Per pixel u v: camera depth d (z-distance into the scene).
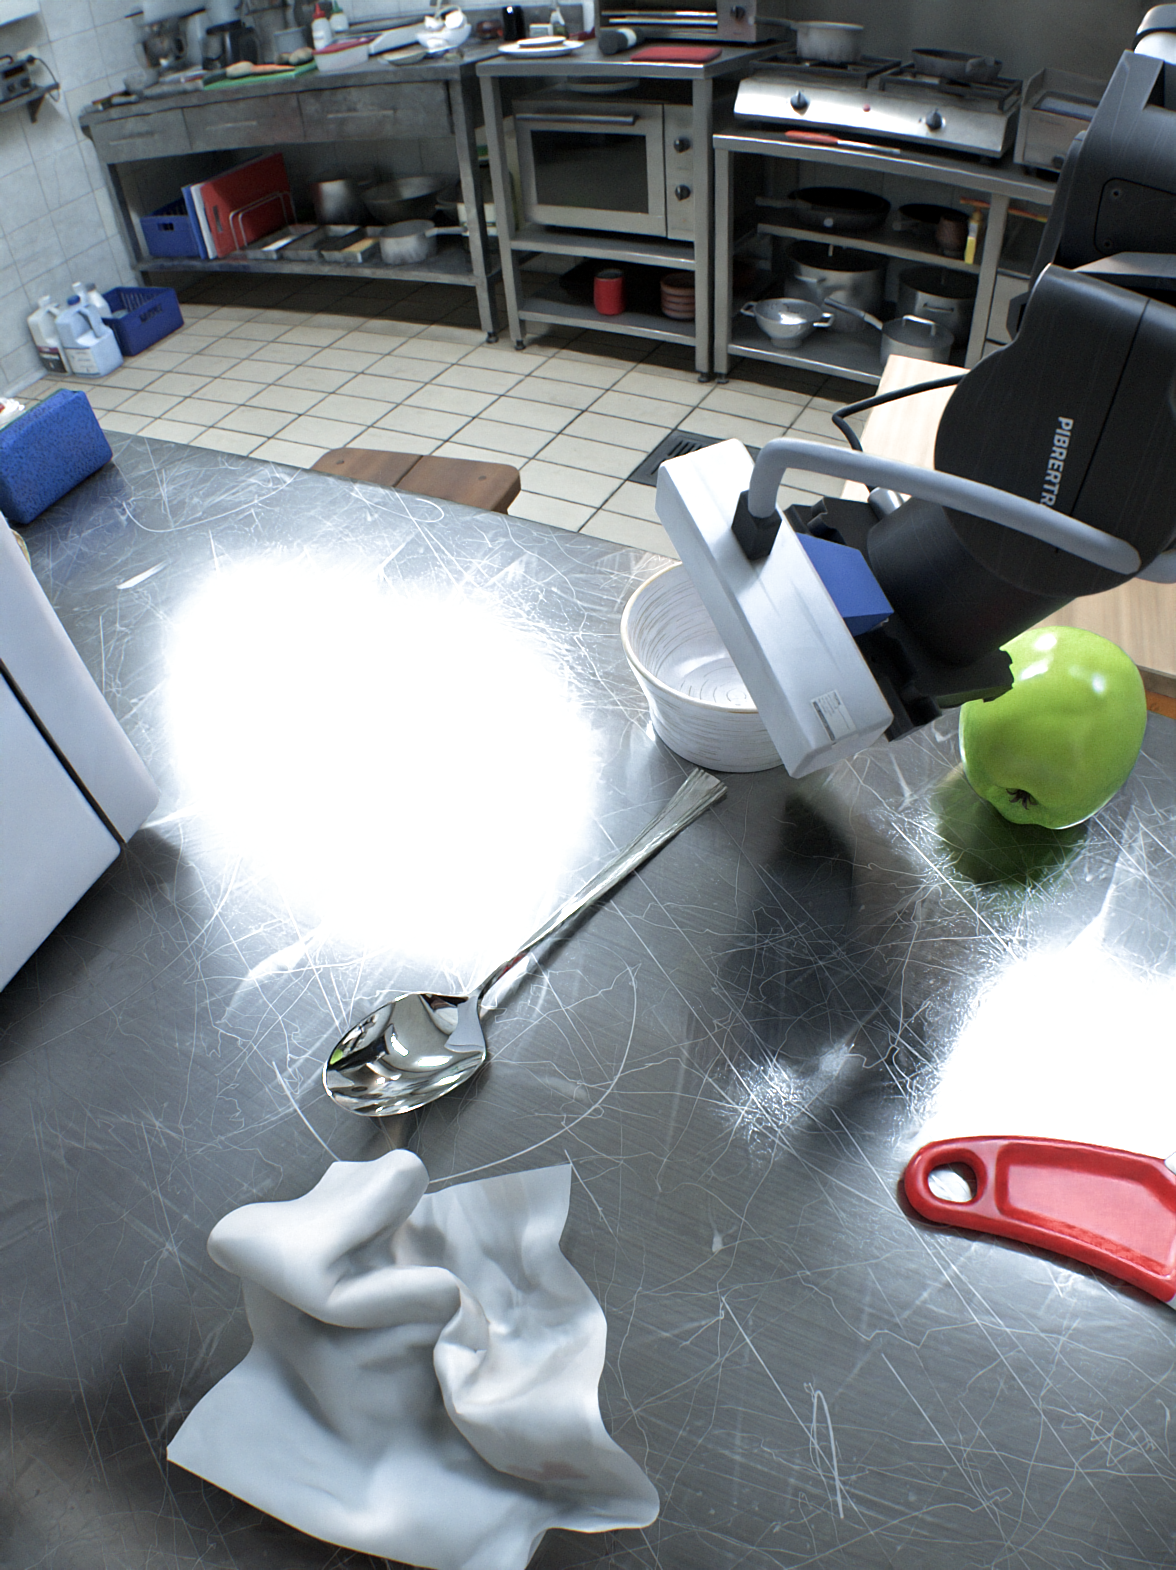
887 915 0.371
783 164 2.299
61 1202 0.302
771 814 0.406
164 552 0.562
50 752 0.335
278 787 0.429
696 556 0.247
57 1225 0.297
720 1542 0.230
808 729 0.227
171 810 0.423
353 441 2.279
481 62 1.908
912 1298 0.276
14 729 0.315
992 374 0.181
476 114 2.098
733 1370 0.265
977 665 0.302
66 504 0.617
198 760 0.443
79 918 0.386
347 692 0.467
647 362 2.468
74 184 2.634
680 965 0.362
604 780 0.422
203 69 2.540
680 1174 0.310
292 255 2.687
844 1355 0.266
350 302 2.937
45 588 0.550
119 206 2.771
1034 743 0.346
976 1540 0.222
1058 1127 0.309
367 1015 0.353
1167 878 0.372
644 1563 0.227
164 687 0.479
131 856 0.407
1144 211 0.194
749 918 0.374
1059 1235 0.275
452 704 0.457
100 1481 0.237
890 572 0.280
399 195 2.870
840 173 2.311
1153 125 0.186
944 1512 0.229
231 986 0.363
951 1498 0.232
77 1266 0.287
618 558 0.524
